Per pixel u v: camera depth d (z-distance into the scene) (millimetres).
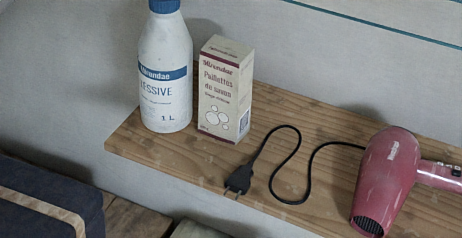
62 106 1545
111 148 1107
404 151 1009
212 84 1067
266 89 1238
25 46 1499
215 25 1241
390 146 1011
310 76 1203
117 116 1482
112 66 1412
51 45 1462
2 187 1420
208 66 1053
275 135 1138
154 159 1081
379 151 1008
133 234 1520
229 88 1054
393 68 1121
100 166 1592
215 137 1121
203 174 1059
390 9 1072
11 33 1498
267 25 1190
